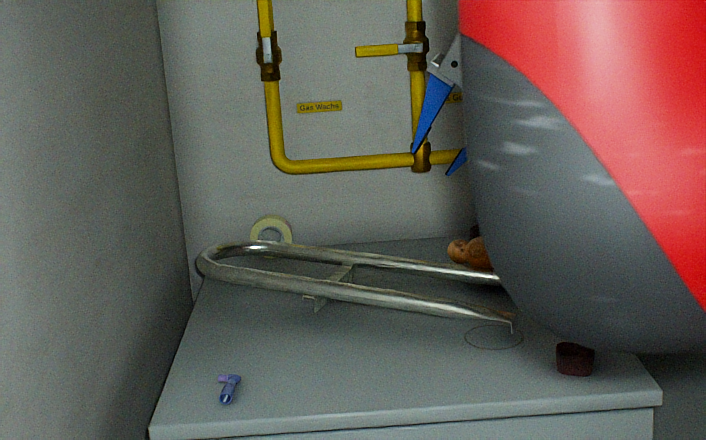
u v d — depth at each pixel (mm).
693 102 299
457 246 1032
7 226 580
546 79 308
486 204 351
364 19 1145
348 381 811
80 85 769
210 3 1134
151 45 1084
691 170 302
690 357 1291
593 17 295
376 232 1226
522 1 305
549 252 329
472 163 355
